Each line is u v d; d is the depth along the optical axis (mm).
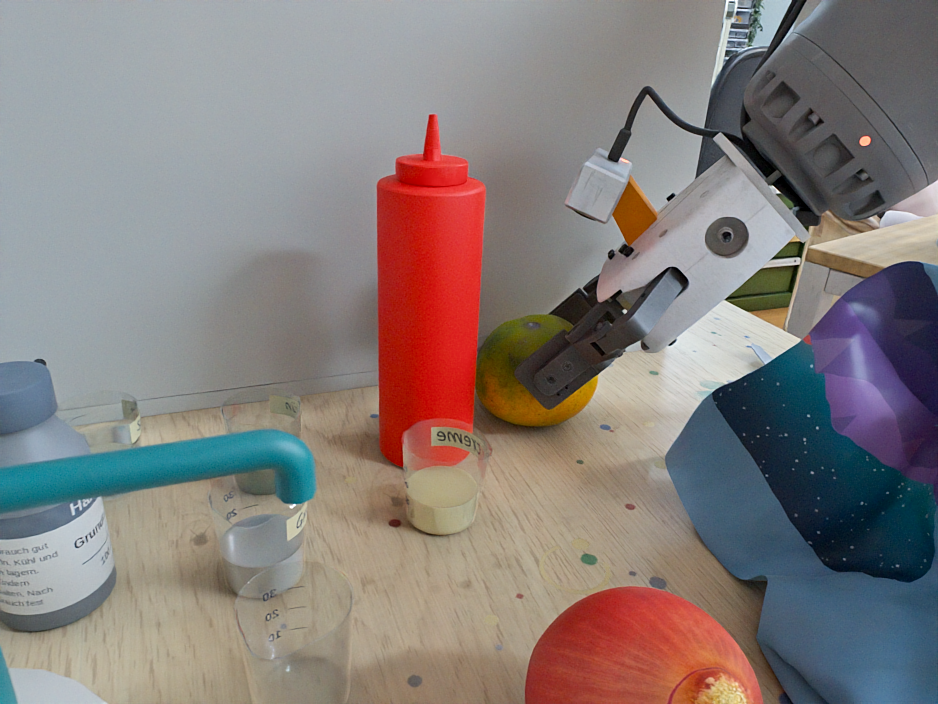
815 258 753
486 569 331
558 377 395
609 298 380
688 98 490
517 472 405
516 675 277
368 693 267
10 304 389
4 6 335
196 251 413
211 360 443
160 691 264
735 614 312
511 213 477
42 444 265
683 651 197
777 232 349
